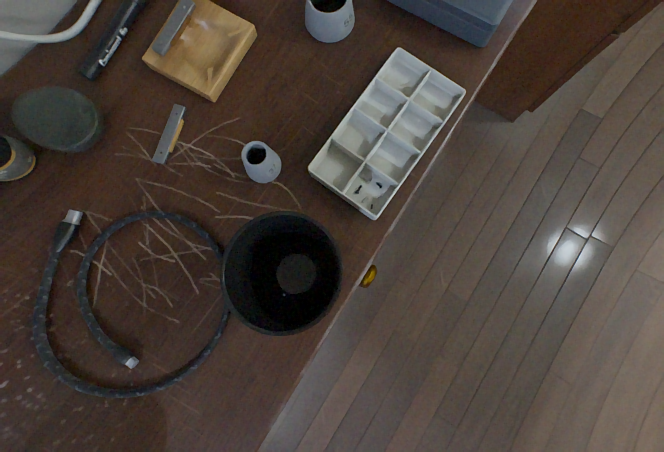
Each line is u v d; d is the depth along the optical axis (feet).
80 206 1.151
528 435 3.321
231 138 1.187
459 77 1.218
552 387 3.384
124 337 1.087
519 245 3.595
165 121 1.197
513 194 3.679
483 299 3.512
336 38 1.223
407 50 1.235
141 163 1.174
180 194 1.157
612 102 3.829
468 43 1.238
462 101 1.204
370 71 1.223
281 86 1.216
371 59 1.230
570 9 2.544
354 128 1.182
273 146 1.182
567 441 3.319
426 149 1.178
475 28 1.169
